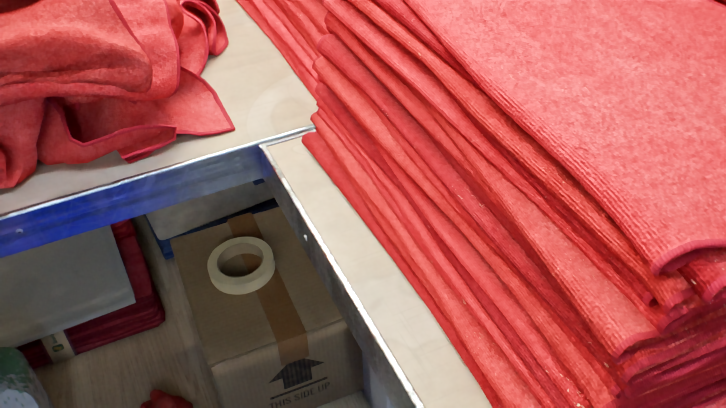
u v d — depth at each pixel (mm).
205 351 1070
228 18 869
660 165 341
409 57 504
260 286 1158
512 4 480
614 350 325
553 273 364
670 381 363
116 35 593
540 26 453
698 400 401
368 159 575
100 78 584
